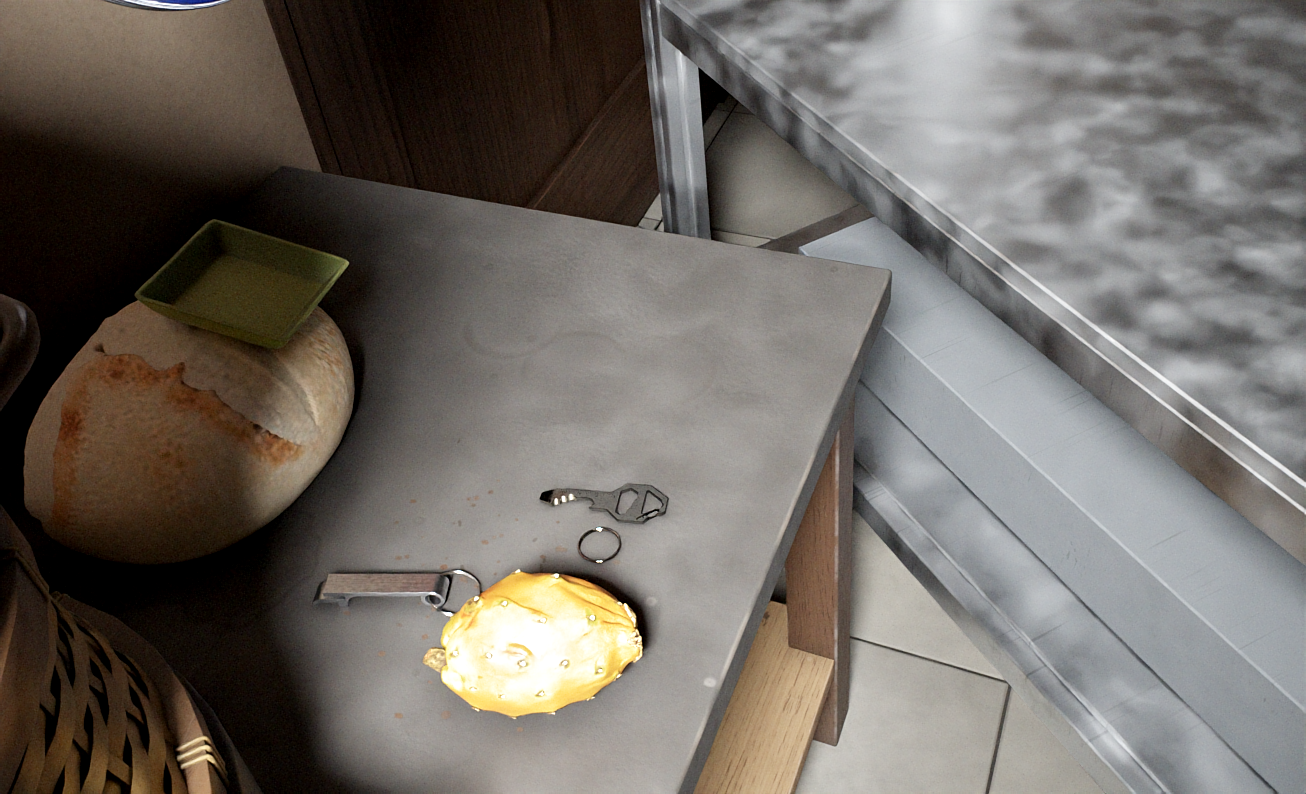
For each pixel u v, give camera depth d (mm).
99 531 655
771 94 1024
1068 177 866
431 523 691
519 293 834
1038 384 1097
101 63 817
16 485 747
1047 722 1015
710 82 1904
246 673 630
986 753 1120
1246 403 696
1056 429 1056
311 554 683
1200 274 778
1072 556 1032
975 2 1059
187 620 659
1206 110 907
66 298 827
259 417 669
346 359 737
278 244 732
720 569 647
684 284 824
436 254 876
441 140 1236
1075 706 991
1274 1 1005
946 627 1219
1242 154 864
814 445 705
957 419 1115
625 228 877
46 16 774
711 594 636
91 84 813
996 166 884
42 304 811
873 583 1264
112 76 827
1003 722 1143
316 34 1011
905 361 1161
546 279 843
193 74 892
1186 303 760
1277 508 679
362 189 946
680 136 1267
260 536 697
